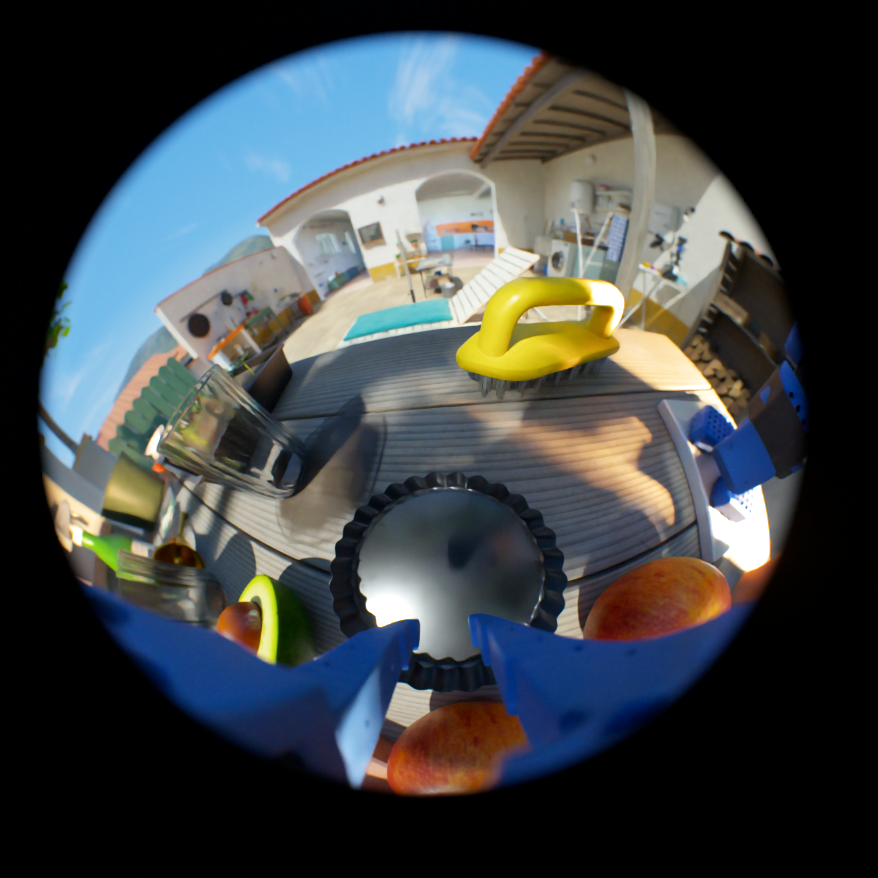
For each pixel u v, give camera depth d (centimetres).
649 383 10.7
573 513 7.7
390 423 14.3
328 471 12.6
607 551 5.7
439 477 9.7
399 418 14.4
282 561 8.6
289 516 10.7
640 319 132.2
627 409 10.2
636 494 6.7
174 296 100.8
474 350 12.1
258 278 268.5
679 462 6.1
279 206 205.8
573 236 161.6
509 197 224.1
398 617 6.2
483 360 11.3
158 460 15.0
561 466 9.6
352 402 16.7
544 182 167.9
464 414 13.5
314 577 8.0
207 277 150.1
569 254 185.0
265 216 208.0
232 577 7.4
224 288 194.1
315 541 9.5
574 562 6.1
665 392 9.6
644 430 8.7
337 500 11.1
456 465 11.3
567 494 8.5
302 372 23.1
